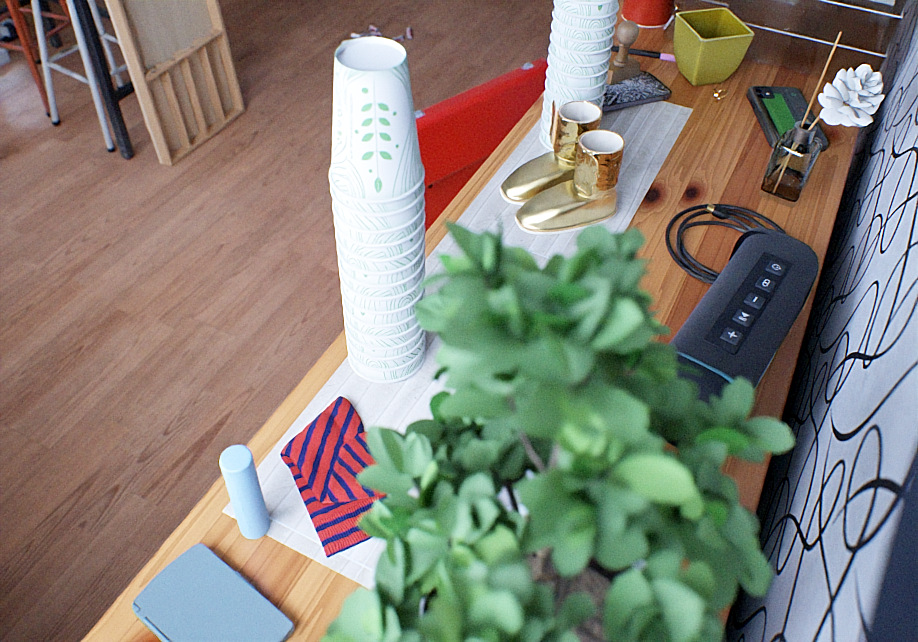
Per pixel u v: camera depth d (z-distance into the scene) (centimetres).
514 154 110.0
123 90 257.7
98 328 215.3
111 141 270.0
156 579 65.1
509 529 37.7
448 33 338.5
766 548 81.4
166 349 210.7
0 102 292.1
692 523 35.2
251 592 64.5
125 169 265.5
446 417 45.7
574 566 29.4
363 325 76.2
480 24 345.0
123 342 212.0
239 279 230.0
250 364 207.8
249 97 298.8
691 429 37.0
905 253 64.6
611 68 120.6
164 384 202.5
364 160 63.1
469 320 29.1
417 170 66.3
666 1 135.5
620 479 28.8
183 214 249.9
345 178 64.9
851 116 92.0
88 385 201.7
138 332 214.7
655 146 112.2
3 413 195.0
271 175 265.2
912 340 51.3
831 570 50.4
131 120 286.0
